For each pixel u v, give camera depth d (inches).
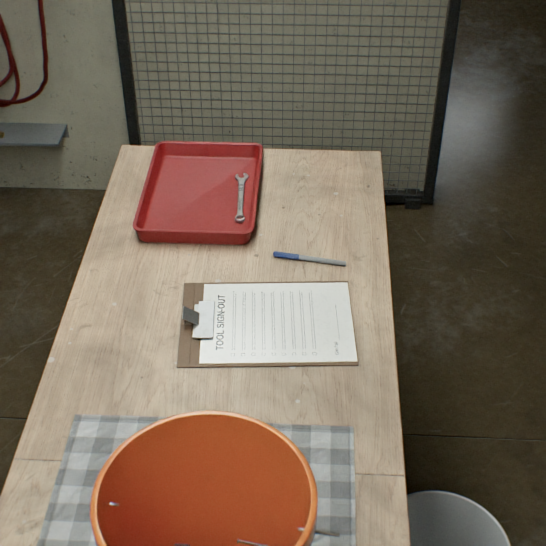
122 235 73.25
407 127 132.91
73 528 51.64
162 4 120.85
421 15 121.38
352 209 75.70
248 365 61.48
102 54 128.25
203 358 61.97
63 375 61.12
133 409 58.67
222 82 128.10
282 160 81.73
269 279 68.73
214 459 45.82
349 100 130.57
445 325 118.46
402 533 51.18
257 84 129.81
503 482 98.84
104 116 134.99
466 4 198.51
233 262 70.38
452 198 140.95
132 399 59.35
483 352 114.49
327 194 77.46
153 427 43.47
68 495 53.41
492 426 105.02
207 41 125.89
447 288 124.23
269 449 43.92
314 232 73.27
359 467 54.82
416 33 123.13
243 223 74.14
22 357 114.73
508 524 94.66
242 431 44.30
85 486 53.91
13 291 124.78
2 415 107.20
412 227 135.20
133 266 70.13
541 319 119.14
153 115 134.33
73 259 130.15
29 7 124.24
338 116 132.43
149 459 44.29
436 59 125.47
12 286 125.62
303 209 75.78
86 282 68.70
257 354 62.21
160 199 76.96
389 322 64.84
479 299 122.38
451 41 121.07
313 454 55.59
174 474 45.82
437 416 106.31
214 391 59.82
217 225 73.97
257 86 130.03
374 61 126.27
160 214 75.26
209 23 122.35
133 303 66.76
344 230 73.44
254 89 130.38
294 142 135.86
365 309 65.95
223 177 79.47
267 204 76.40
